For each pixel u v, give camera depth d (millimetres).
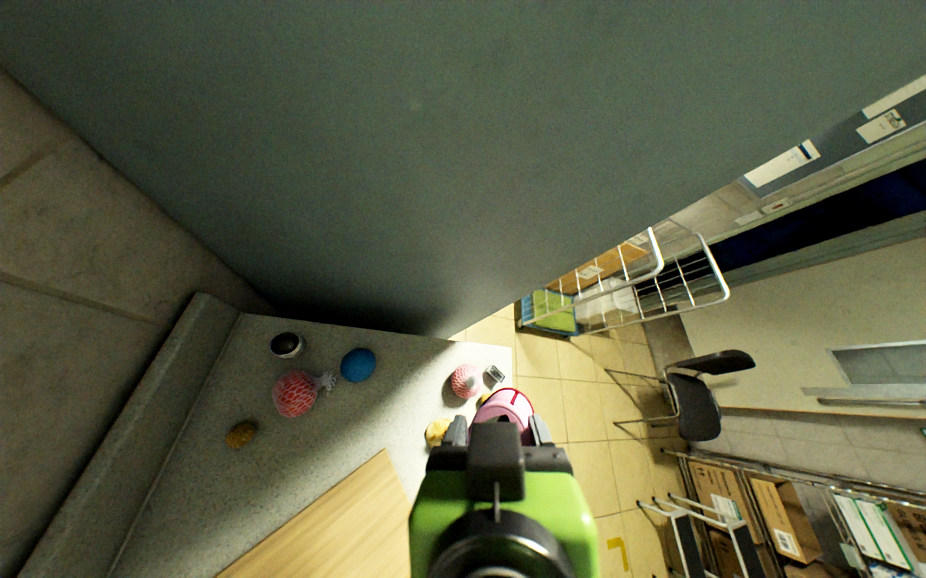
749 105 143
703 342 2009
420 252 315
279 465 361
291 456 371
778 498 1381
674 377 1600
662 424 1913
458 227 263
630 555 1461
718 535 1560
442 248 304
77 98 156
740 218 1208
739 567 1453
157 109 160
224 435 349
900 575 1060
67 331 205
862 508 1154
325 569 333
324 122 163
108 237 219
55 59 137
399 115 157
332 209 245
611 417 1824
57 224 184
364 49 127
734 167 184
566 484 123
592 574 101
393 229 271
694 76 131
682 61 126
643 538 1544
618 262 1505
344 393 431
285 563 320
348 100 150
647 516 1622
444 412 493
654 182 197
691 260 3838
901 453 1276
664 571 1519
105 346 237
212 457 336
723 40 118
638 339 2370
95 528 243
